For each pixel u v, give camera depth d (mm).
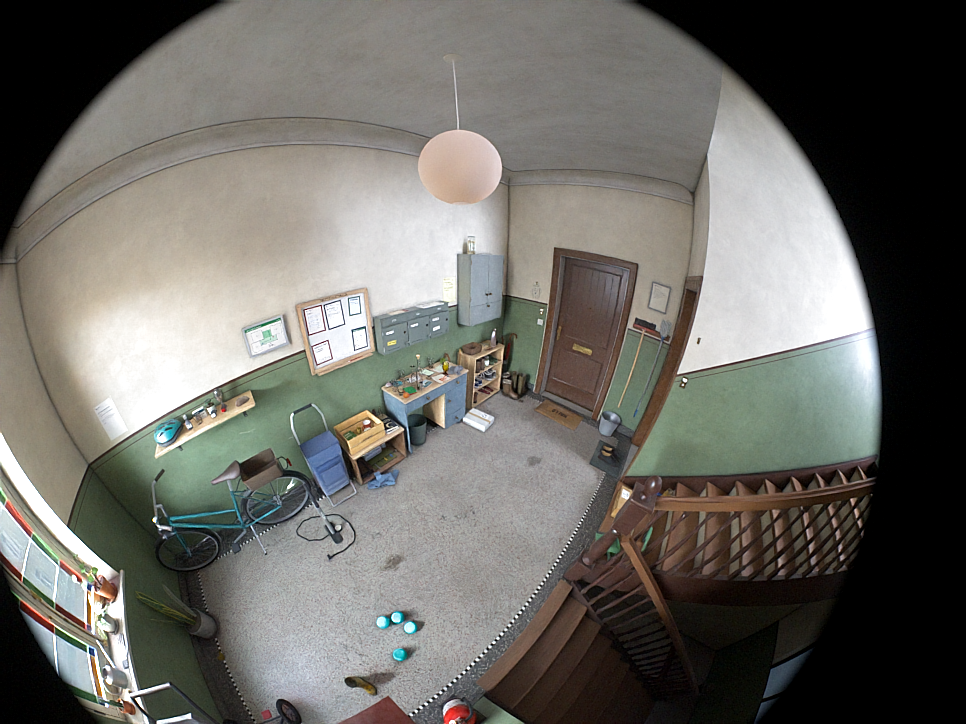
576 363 3389
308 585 1654
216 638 1050
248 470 1664
